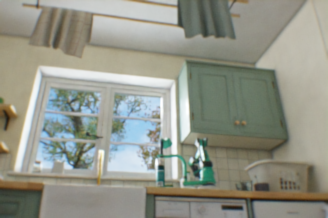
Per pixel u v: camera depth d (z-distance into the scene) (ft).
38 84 9.060
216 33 5.805
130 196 5.619
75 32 6.152
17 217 5.217
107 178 7.645
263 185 6.495
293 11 8.287
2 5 8.064
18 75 8.609
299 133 7.806
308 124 7.480
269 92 8.868
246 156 8.793
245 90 8.741
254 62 10.491
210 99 8.351
